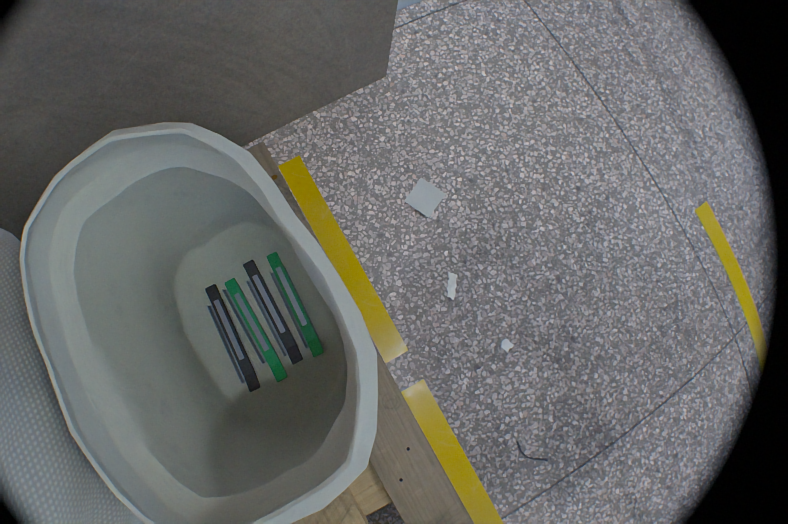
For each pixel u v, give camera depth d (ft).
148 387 1.252
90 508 0.938
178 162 1.136
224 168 1.121
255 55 1.778
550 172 2.478
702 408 2.228
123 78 1.482
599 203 2.448
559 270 2.371
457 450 2.189
